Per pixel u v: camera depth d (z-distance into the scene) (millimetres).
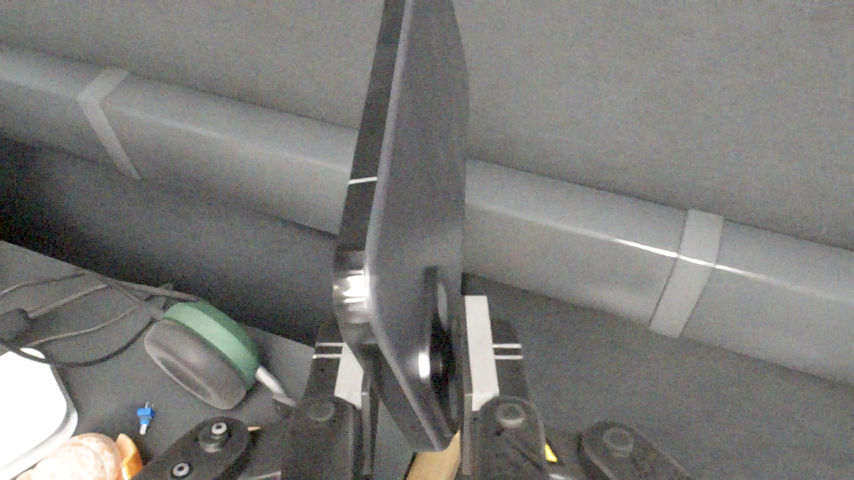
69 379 545
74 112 530
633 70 359
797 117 344
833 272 384
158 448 506
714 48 333
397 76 153
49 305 536
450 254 189
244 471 120
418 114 166
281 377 536
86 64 538
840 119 337
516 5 356
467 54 392
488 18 369
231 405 490
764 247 397
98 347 561
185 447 118
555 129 410
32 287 602
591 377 619
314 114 485
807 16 305
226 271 744
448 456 491
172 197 661
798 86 332
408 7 171
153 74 521
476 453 117
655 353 551
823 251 393
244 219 640
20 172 750
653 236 406
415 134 161
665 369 563
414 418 147
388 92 150
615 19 341
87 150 569
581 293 459
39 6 511
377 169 135
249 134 479
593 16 344
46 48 549
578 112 394
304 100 478
